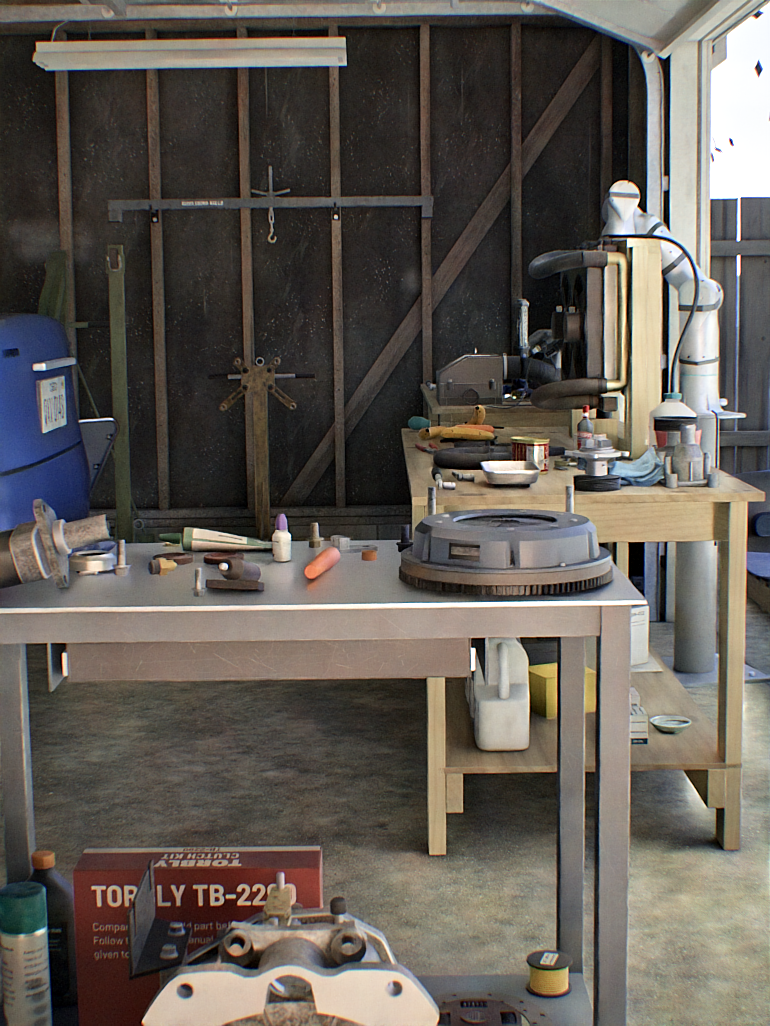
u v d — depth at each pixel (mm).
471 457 3875
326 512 7313
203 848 2063
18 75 7136
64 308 6932
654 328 4158
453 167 7199
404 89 7155
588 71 7127
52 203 7210
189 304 7275
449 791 3492
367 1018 1290
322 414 7343
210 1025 1290
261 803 3886
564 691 2354
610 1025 1967
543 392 4137
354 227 7233
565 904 2397
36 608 1879
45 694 4994
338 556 2144
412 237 7240
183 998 1288
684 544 5079
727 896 3240
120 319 6728
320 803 3881
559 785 2374
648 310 4152
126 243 7235
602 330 4271
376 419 7347
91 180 7198
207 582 1961
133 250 7239
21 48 7120
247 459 7280
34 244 7234
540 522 2028
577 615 1899
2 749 2361
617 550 5096
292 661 1923
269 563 2177
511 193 7174
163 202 7034
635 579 5959
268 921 1564
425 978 2396
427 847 3559
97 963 2005
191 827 3713
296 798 3922
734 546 3424
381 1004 1289
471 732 3761
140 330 7290
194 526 7322
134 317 7282
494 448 4052
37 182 7197
